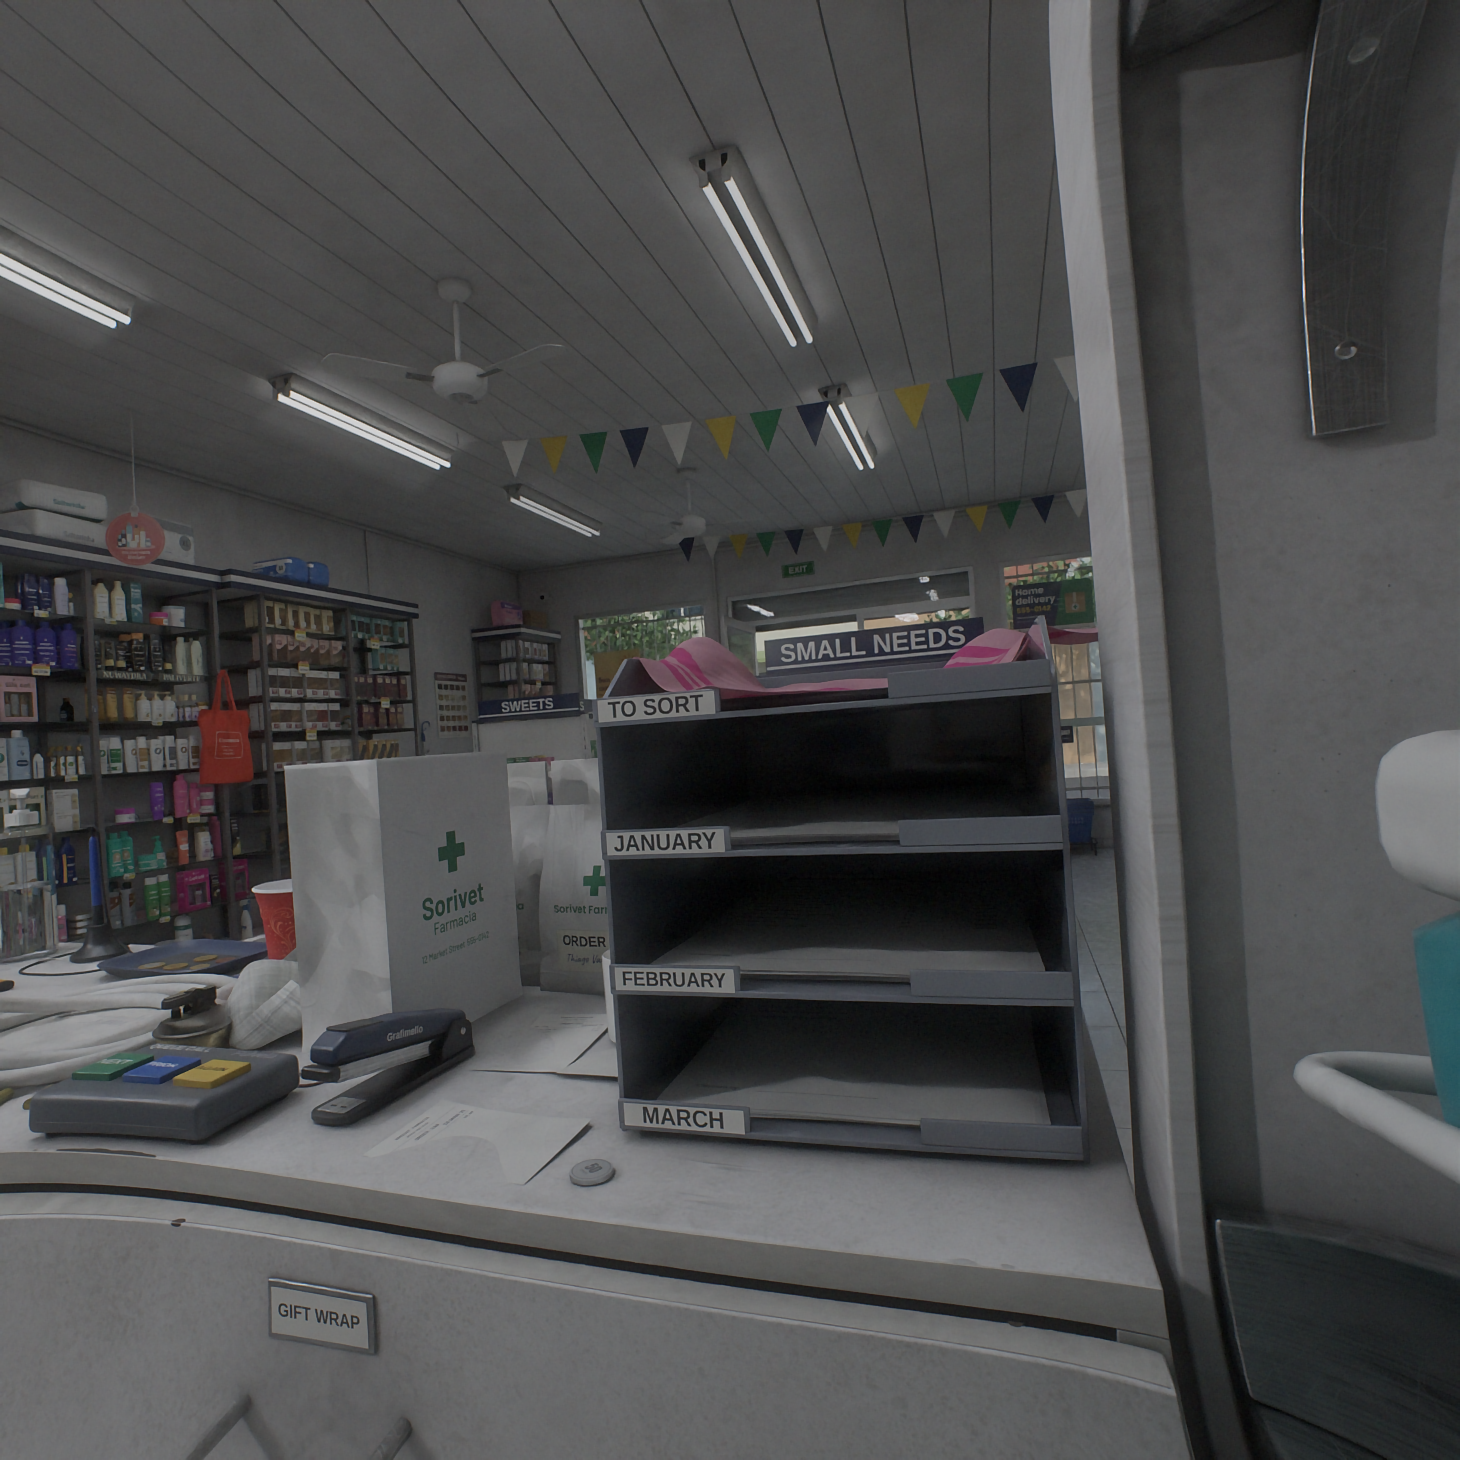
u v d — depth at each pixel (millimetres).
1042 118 2540
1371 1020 327
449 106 2324
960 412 5019
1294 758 335
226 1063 544
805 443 5360
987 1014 605
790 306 3413
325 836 650
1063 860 420
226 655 5265
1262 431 338
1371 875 326
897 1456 335
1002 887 663
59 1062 623
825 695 466
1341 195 323
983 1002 421
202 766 4540
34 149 2478
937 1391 330
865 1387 339
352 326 3498
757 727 792
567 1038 649
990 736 730
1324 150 325
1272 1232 324
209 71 2192
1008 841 418
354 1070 533
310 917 654
